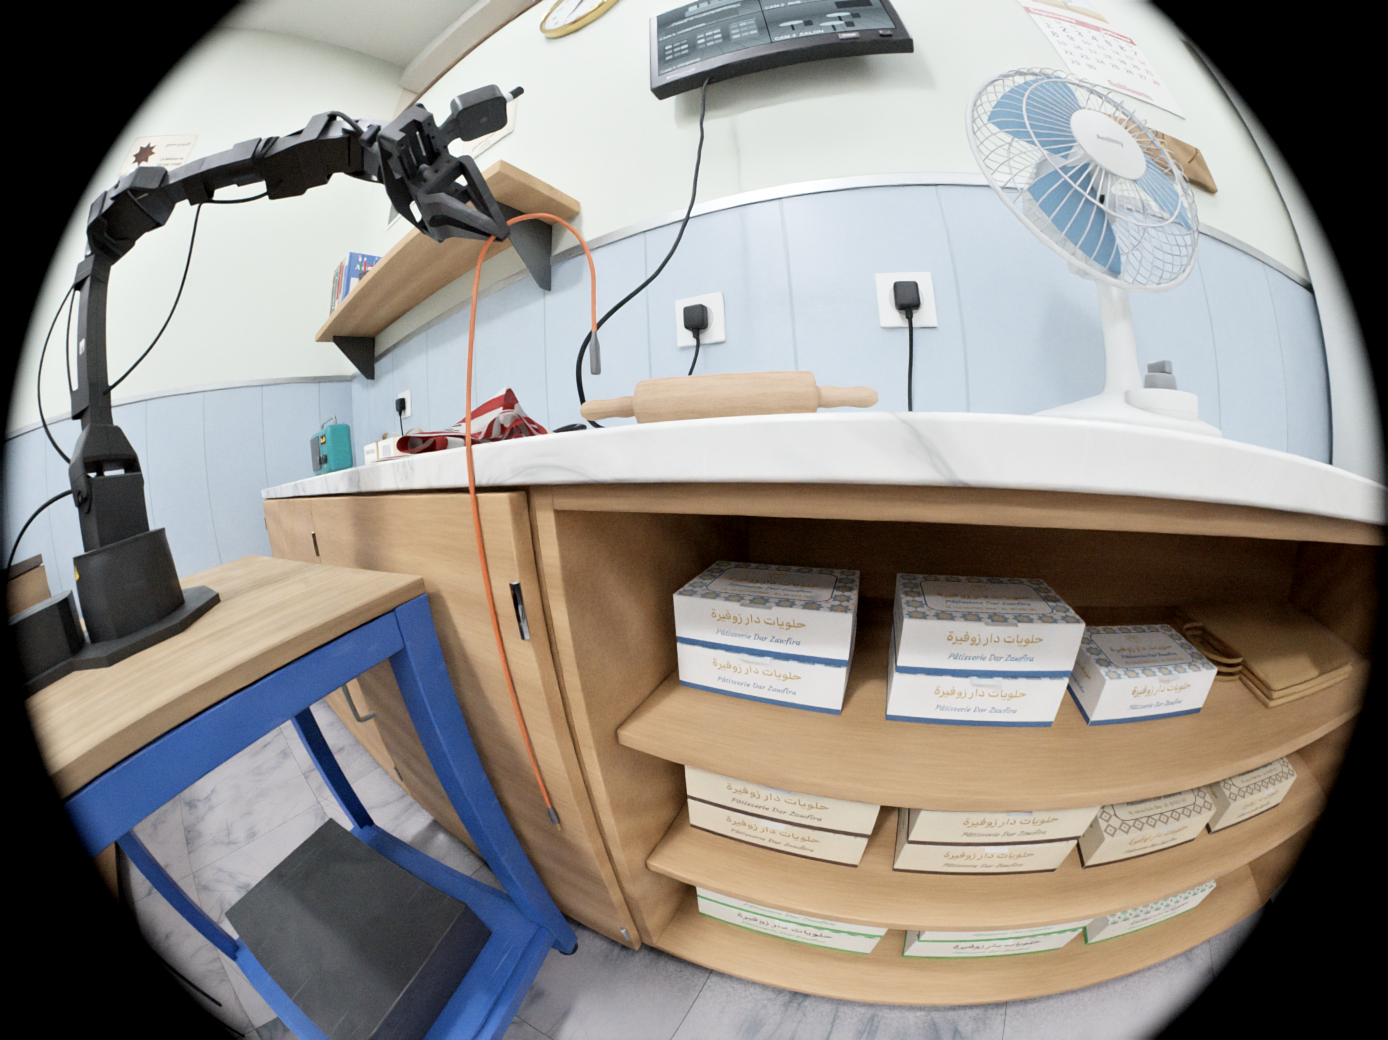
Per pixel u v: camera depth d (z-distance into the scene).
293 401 1.009
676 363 0.647
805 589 0.362
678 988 0.357
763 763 0.276
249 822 0.416
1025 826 0.242
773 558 0.633
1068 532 0.428
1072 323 0.372
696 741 0.307
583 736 0.300
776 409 0.286
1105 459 0.109
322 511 0.464
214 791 0.427
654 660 0.387
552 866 0.381
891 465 0.150
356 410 1.233
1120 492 0.108
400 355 1.017
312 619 0.198
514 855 0.354
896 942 0.336
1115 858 0.184
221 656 0.128
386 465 0.323
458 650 0.323
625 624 0.340
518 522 0.257
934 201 0.414
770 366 0.584
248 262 0.674
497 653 0.293
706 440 0.182
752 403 0.285
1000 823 0.254
